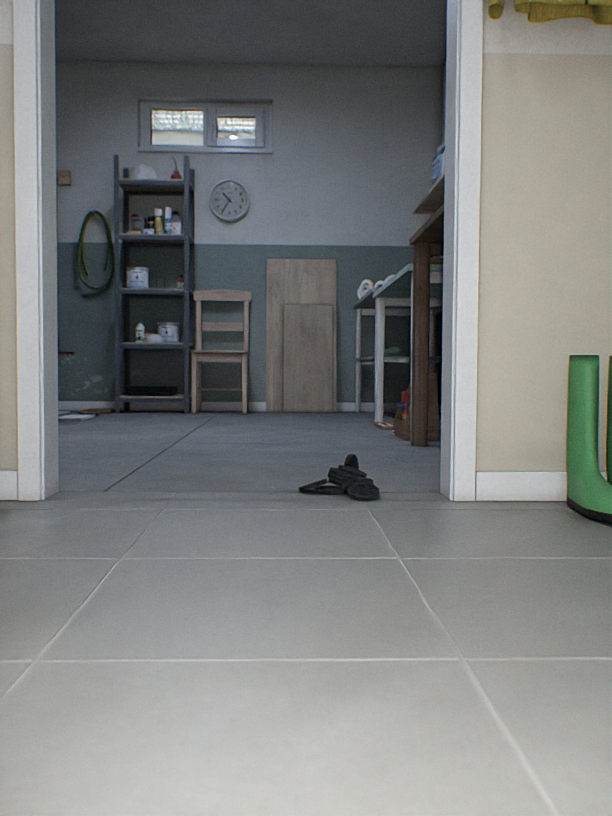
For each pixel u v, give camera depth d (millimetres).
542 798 565
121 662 822
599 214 1848
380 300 4510
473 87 1811
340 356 5915
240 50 5540
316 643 884
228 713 702
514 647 875
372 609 1011
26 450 1821
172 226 5750
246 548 1353
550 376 1863
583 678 787
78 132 5779
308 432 3909
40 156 1804
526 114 1831
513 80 1827
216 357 5440
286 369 5777
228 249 5852
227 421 4713
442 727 676
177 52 5581
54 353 1916
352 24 5113
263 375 5905
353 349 5915
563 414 1868
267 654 849
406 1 4790
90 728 671
